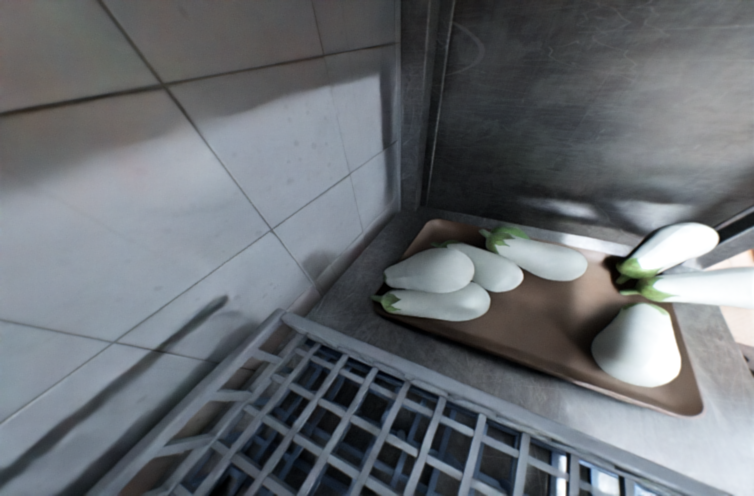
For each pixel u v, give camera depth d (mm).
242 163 257
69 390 205
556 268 385
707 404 310
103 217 180
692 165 402
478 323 388
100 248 186
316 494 265
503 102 430
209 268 273
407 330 400
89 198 170
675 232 405
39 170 147
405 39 346
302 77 278
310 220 397
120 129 169
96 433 238
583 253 479
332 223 460
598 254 471
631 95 361
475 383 339
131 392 252
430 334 394
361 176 483
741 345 543
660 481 140
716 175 401
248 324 368
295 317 228
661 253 400
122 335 224
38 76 134
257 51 226
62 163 153
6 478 192
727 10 274
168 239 224
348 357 276
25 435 191
